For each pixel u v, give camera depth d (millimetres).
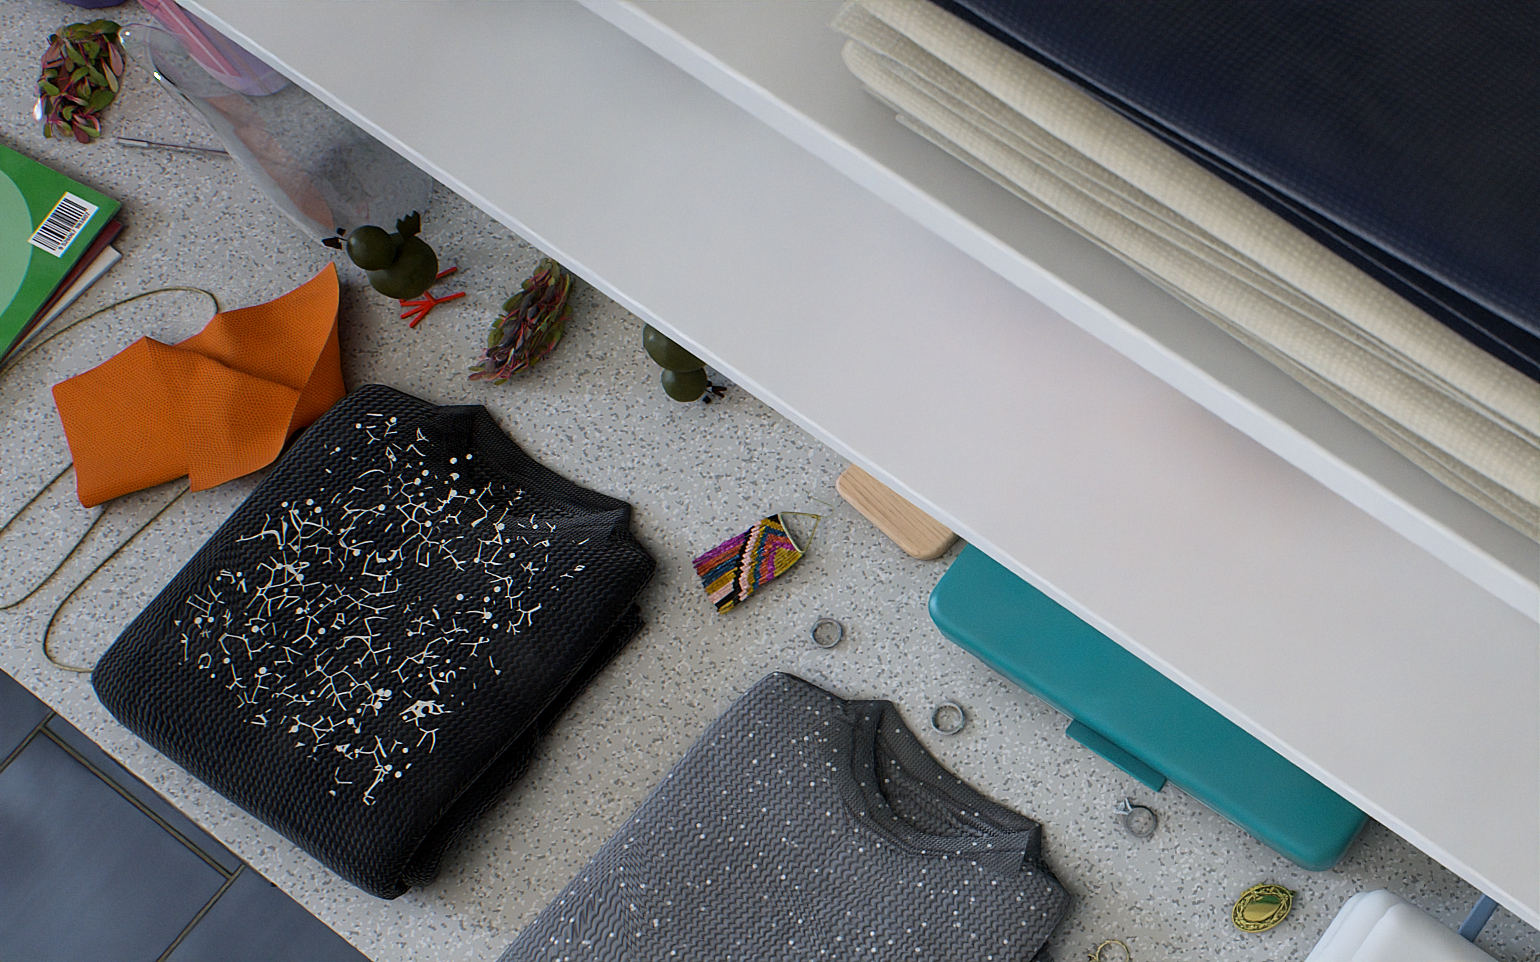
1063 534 814
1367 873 1236
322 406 1321
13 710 2227
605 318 1361
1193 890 1234
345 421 1304
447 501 1256
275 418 1334
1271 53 392
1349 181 382
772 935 1189
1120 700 1168
